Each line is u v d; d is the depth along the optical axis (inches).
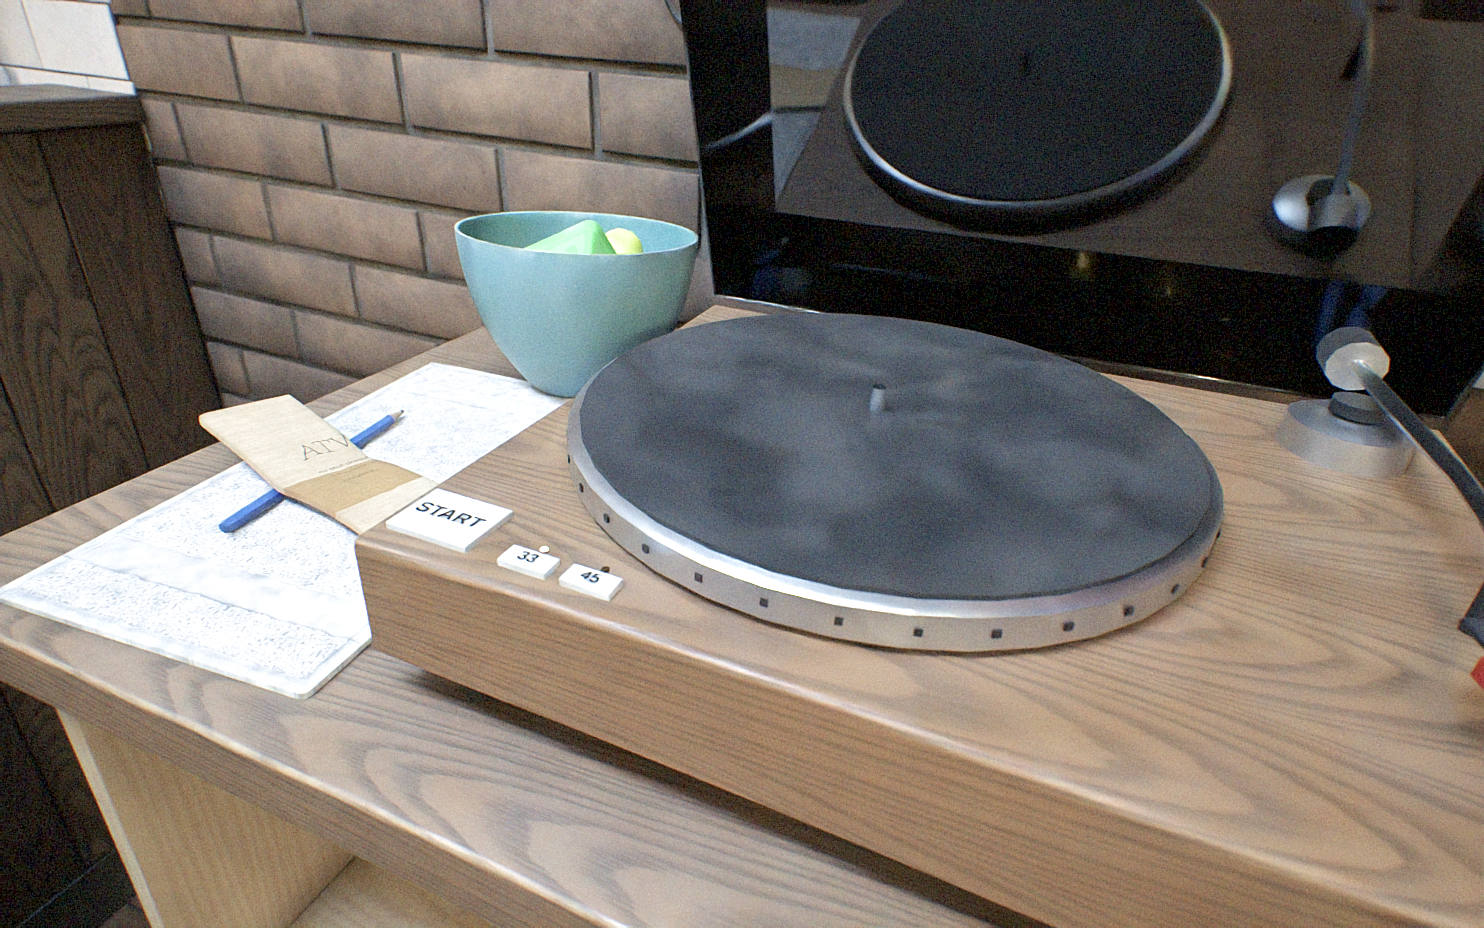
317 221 37.04
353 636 15.23
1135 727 9.94
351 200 35.80
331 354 40.31
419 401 24.27
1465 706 10.54
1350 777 9.44
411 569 12.38
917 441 14.59
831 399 16.08
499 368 27.13
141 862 21.92
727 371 17.06
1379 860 8.51
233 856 24.68
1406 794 9.27
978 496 12.90
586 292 21.73
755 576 10.99
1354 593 12.57
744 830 12.10
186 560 17.08
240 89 35.91
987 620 10.54
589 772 12.89
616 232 26.03
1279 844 8.62
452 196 33.44
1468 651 11.50
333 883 28.77
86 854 44.37
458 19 30.09
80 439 39.39
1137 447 14.68
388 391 24.79
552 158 30.83
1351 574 13.02
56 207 36.50
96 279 38.58
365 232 36.15
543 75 29.60
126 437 41.27
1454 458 13.30
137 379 41.19
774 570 11.01
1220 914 8.95
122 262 39.43
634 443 14.00
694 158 28.52
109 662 14.66
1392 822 8.93
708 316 22.90
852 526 11.96
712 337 18.85
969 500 12.78
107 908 46.01
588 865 11.52
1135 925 9.48
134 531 17.91
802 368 17.39
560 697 12.18
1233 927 8.95
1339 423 16.20
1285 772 9.46
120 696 14.08
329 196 36.23
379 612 13.17
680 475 13.08
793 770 10.77
